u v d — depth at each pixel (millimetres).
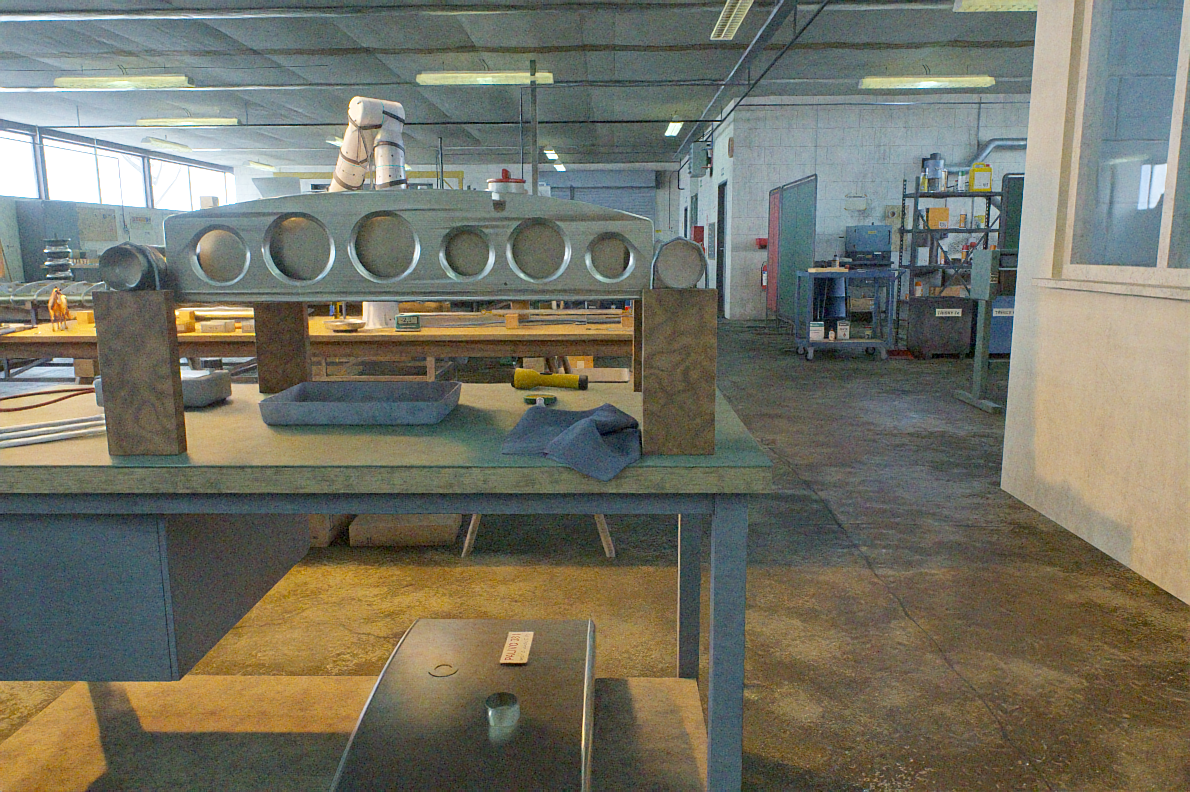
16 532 1276
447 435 1342
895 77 10388
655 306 1170
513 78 9899
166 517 1274
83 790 1499
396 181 3112
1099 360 3139
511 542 3255
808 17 8141
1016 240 8950
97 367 3002
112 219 17144
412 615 2613
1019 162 12567
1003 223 8663
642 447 1205
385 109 3092
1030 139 3653
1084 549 3141
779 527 3408
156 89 11589
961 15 8140
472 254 1241
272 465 1167
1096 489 3161
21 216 14410
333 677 1888
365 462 1176
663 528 3405
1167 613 2594
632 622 2555
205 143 17547
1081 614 2590
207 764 1572
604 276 1217
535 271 1243
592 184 22292
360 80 11079
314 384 1622
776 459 4493
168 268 1224
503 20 8214
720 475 1158
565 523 3474
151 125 12815
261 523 1618
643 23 8345
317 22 8254
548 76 9897
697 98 12631
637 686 1841
